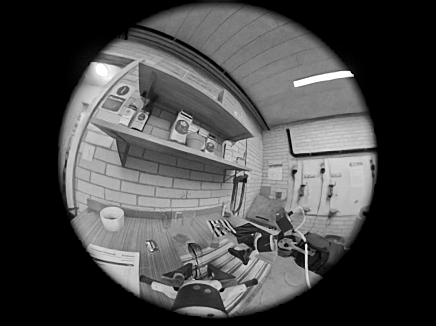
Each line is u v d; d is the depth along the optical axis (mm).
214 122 609
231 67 599
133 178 307
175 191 477
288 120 1206
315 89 374
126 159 285
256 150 1393
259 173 1451
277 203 932
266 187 1305
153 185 389
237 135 758
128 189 277
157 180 406
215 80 804
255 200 1209
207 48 372
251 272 98
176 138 318
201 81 376
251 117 1411
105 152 191
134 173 314
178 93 338
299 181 951
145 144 263
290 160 1161
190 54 431
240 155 1002
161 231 260
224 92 498
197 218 500
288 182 1119
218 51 407
